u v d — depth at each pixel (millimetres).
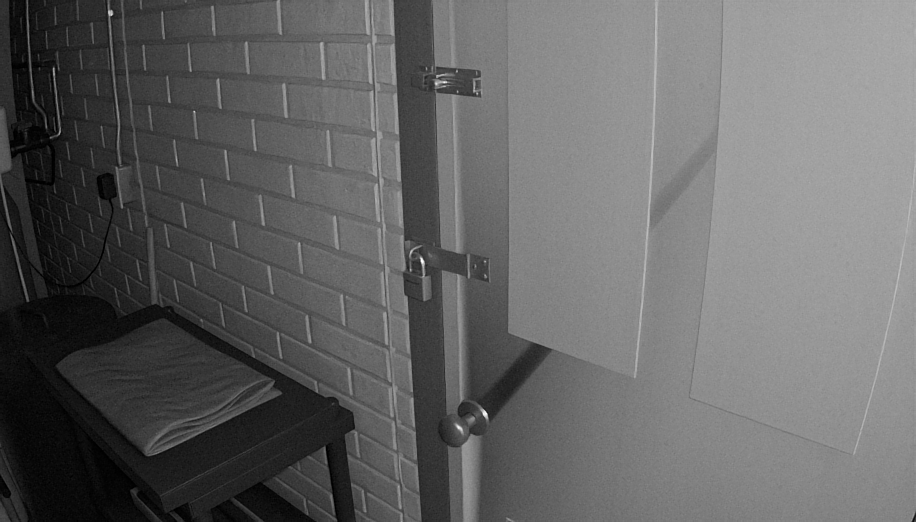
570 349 1028
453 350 1198
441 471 1330
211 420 1323
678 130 815
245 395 1390
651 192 867
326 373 1480
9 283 1988
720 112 769
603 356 993
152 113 1653
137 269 2001
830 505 819
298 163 1324
